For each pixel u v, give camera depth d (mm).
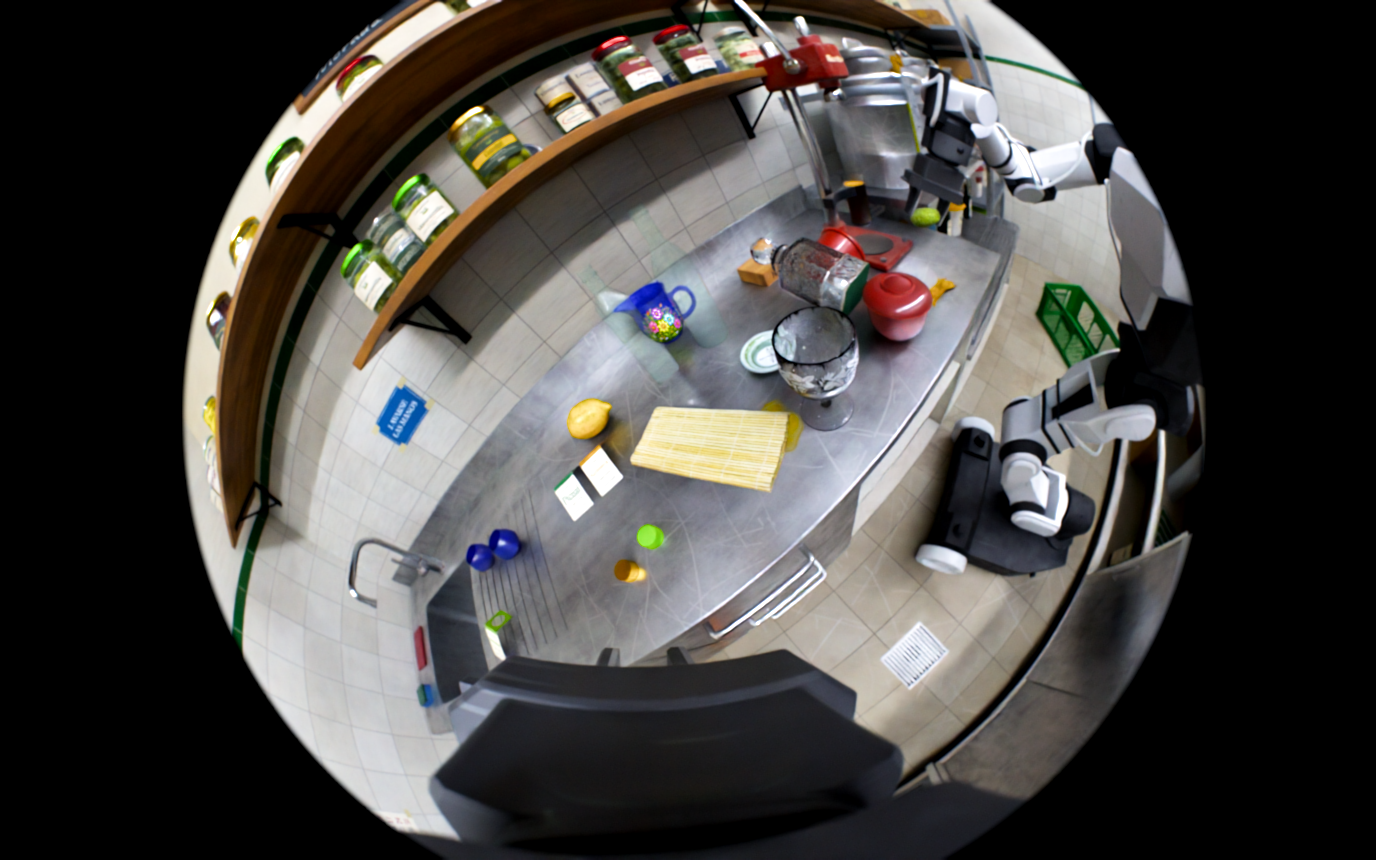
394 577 624
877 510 1016
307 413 290
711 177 598
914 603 746
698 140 520
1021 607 465
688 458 446
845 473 335
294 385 239
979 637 518
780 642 898
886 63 232
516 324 575
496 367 597
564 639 361
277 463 219
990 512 644
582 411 541
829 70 208
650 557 390
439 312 450
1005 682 322
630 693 51
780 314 544
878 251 494
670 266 687
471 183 348
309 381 275
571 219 512
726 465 410
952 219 818
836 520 452
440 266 316
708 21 265
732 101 468
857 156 520
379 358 402
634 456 492
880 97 315
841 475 336
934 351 351
